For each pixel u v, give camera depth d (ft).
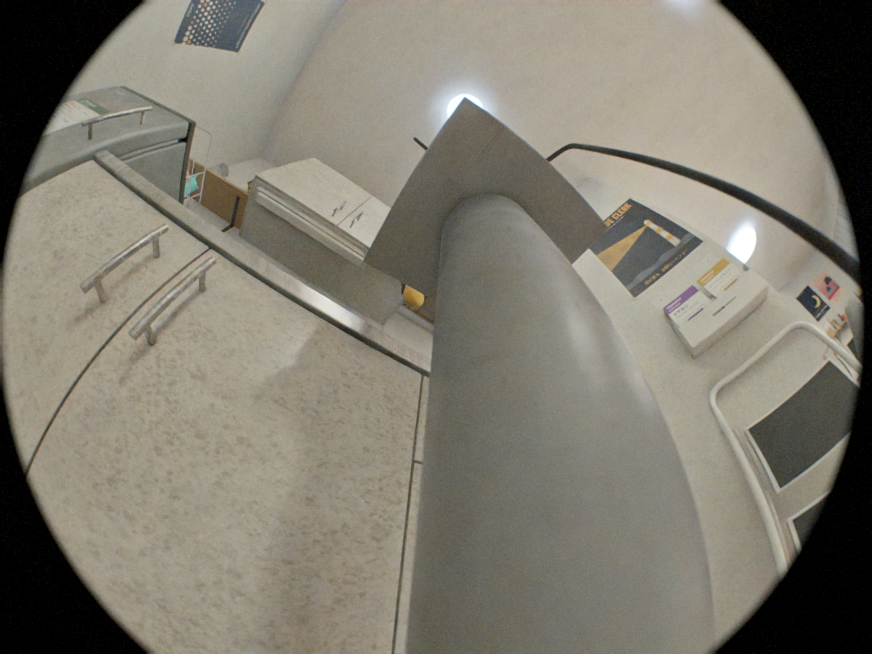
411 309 4.622
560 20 2.189
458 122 0.650
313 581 0.461
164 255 0.669
